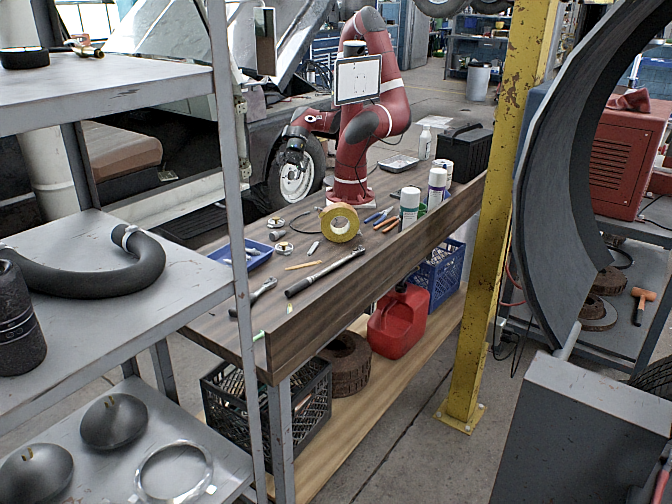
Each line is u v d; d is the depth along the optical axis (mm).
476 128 2348
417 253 1650
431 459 1955
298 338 1176
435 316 2444
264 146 3248
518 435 985
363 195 2009
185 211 2890
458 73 10626
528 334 2393
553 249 1137
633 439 837
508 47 1431
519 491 1041
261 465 1209
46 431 1291
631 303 2556
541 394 915
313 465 1671
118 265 970
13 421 642
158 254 924
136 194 2827
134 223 2708
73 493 1131
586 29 7177
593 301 2502
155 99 679
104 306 845
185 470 1194
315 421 1762
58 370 702
